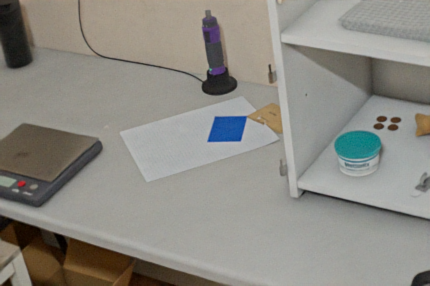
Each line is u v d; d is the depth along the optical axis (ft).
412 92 6.193
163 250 5.493
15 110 7.186
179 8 7.180
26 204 6.077
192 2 7.080
